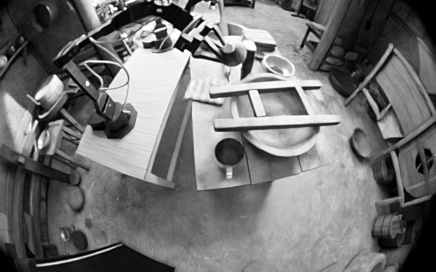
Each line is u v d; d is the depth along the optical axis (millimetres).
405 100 422
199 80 635
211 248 767
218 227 842
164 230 831
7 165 383
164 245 774
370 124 1150
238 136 511
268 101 557
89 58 1097
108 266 403
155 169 1049
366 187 812
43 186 821
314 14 2501
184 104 1326
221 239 798
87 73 1242
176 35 1020
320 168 985
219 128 378
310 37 2101
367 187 811
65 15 556
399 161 500
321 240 689
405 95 413
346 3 626
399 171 472
